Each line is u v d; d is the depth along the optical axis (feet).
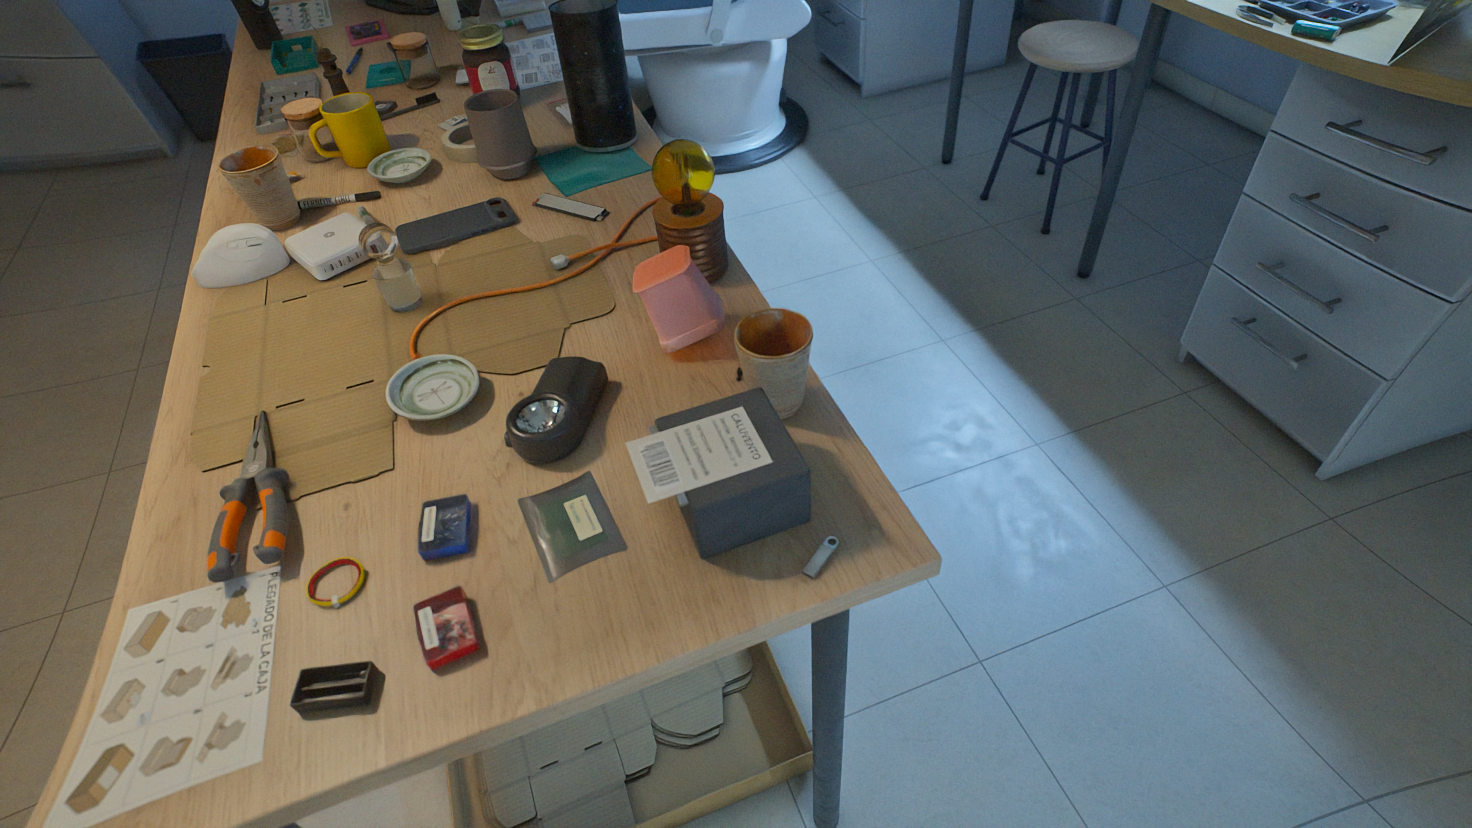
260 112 4.757
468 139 4.386
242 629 2.278
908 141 9.210
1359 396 4.959
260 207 3.716
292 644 2.235
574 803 4.217
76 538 5.791
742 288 3.284
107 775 2.020
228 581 2.399
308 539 2.495
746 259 7.758
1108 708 4.444
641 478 2.255
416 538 2.471
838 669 2.844
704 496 2.197
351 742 2.025
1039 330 6.732
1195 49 9.262
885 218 8.107
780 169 8.952
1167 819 4.031
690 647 2.149
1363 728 4.306
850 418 6.145
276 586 2.375
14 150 9.569
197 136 10.288
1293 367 5.156
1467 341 4.734
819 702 3.045
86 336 7.503
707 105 8.691
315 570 2.410
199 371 3.116
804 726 4.245
